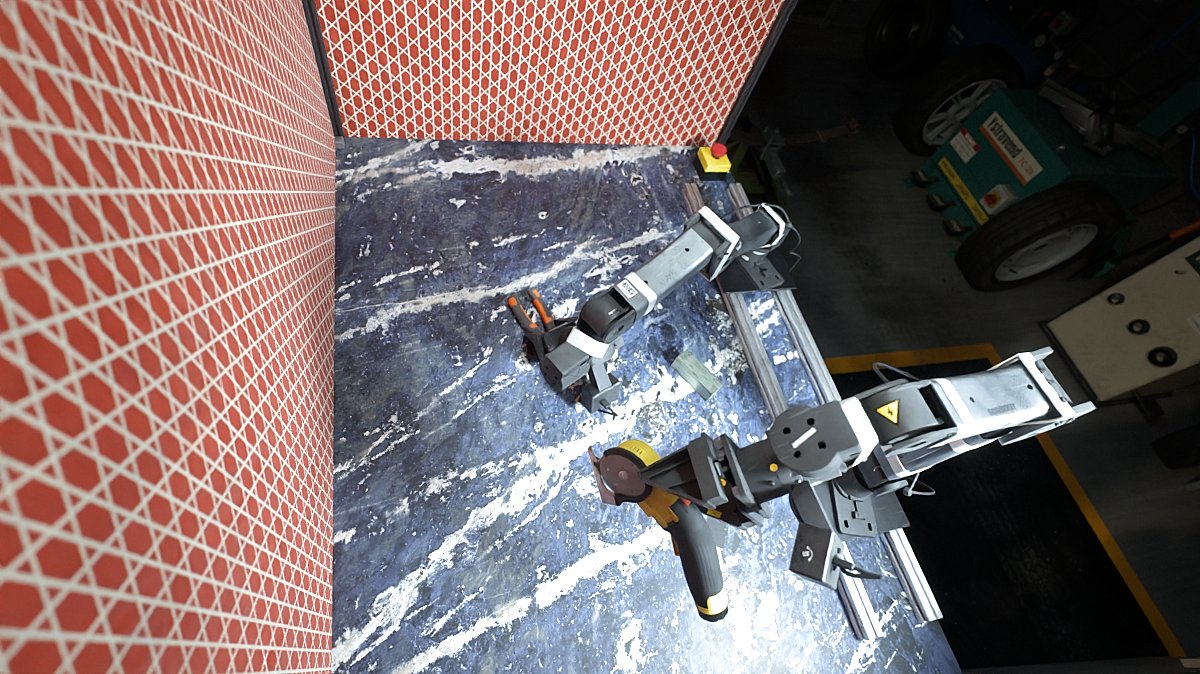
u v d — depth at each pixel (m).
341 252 1.053
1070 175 2.368
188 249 0.397
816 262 2.618
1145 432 2.525
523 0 1.036
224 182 0.484
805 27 3.833
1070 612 1.967
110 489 0.279
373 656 0.740
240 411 0.473
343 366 0.938
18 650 0.212
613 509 0.915
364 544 0.806
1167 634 2.009
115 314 0.298
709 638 0.846
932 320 2.591
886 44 3.637
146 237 0.339
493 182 1.236
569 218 1.232
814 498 0.534
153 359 0.334
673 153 1.432
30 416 0.229
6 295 0.222
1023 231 2.347
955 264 2.848
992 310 2.726
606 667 0.795
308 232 0.823
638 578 0.868
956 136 2.843
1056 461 2.316
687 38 1.182
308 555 0.656
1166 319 2.277
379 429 0.897
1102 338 2.501
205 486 0.391
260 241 0.576
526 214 1.209
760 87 3.306
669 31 1.158
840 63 3.684
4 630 0.206
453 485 0.878
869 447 0.507
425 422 0.920
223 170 0.484
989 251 2.470
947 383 0.547
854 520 0.953
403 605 0.778
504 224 1.180
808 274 2.563
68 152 0.270
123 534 0.287
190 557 0.359
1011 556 2.031
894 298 2.611
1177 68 2.718
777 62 3.504
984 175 2.716
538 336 0.950
